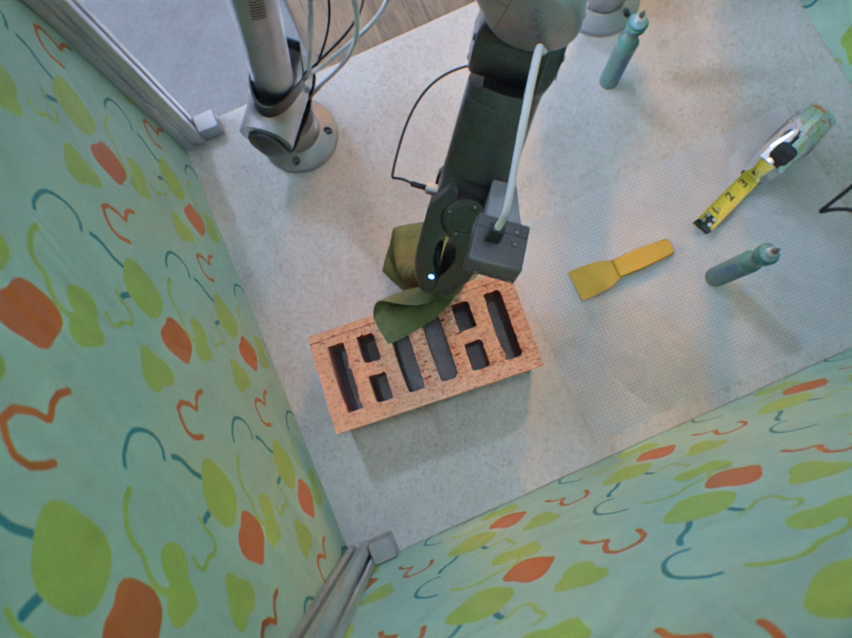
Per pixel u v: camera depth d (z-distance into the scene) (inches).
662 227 30.26
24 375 12.11
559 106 31.53
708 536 15.07
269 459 23.78
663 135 30.96
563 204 30.76
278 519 21.94
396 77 32.33
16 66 17.63
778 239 29.82
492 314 30.17
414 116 31.94
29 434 11.52
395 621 19.20
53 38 21.27
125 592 12.21
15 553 10.01
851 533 12.23
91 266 16.70
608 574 15.47
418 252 22.28
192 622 13.99
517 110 18.90
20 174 15.26
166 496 15.26
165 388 17.79
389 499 29.17
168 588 13.66
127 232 20.08
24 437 11.36
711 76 31.25
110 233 18.79
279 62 23.32
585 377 29.43
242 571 17.48
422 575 22.99
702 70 31.33
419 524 28.92
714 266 29.01
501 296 27.07
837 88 30.75
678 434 27.07
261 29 20.70
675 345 29.38
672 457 23.74
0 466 10.50
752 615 10.94
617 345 29.55
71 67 21.70
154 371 17.59
